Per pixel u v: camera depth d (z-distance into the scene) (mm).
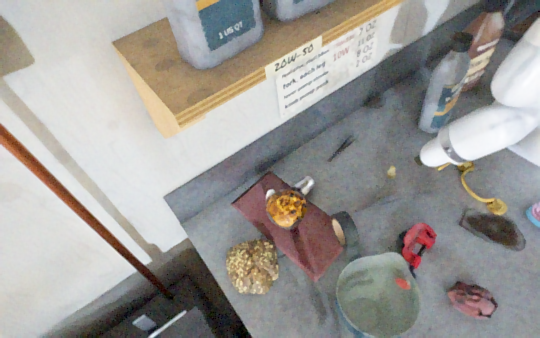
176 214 763
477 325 585
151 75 404
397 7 786
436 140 635
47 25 416
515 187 732
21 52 418
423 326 595
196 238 765
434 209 728
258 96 698
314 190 799
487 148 552
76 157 545
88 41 453
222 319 1070
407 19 841
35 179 527
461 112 883
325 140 890
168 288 877
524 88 479
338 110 892
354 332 469
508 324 580
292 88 737
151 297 922
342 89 845
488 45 819
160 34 461
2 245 563
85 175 574
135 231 728
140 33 470
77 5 421
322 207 768
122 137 571
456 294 593
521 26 1053
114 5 445
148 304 856
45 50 431
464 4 952
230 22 372
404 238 675
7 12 391
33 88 449
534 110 549
